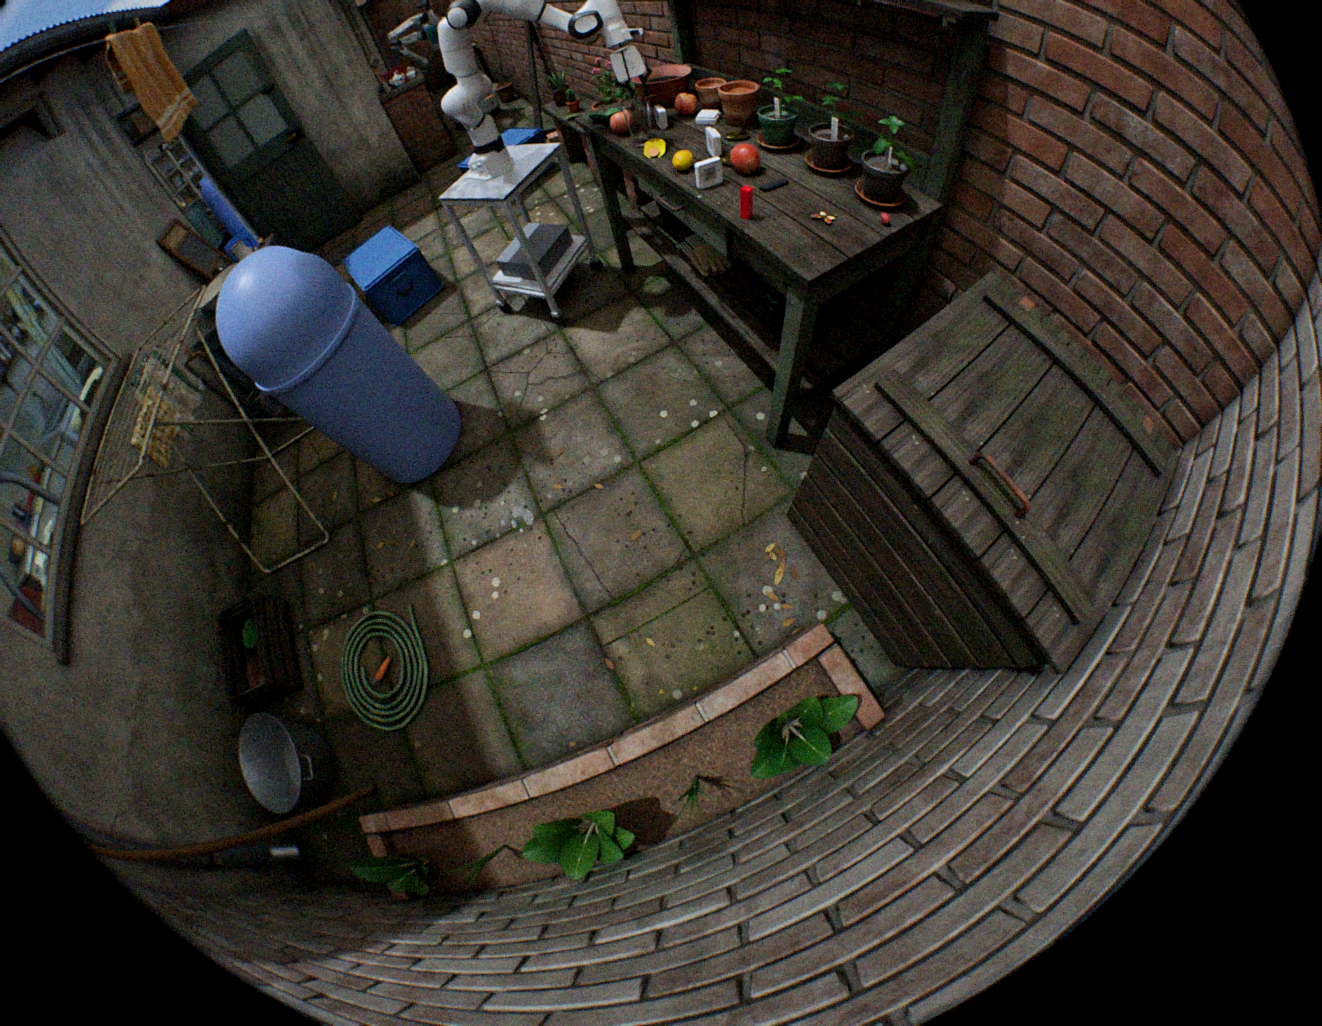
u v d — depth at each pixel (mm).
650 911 370
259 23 1971
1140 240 432
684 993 141
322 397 1157
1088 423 496
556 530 1421
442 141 3635
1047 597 385
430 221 3020
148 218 1575
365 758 995
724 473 1419
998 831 175
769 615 1118
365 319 1265
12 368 1181
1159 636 196
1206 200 249
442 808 736
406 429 1459
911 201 855
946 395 610
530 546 1403
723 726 819
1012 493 474
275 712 1100
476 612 1290
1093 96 397
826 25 881
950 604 577
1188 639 137
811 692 821
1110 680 232
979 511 492
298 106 2607
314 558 1516
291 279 990
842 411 693
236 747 863
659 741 801
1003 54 523
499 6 1025
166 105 645
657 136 1268
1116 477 427
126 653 664
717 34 1275
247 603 1249
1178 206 318
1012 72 529
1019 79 524
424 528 1519
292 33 2182
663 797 736
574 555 1355
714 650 1093
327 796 890
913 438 586
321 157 2884
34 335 834
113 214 1264
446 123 4685
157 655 797
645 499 1425
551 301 1873
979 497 497
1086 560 385
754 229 891
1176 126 252
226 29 1835
